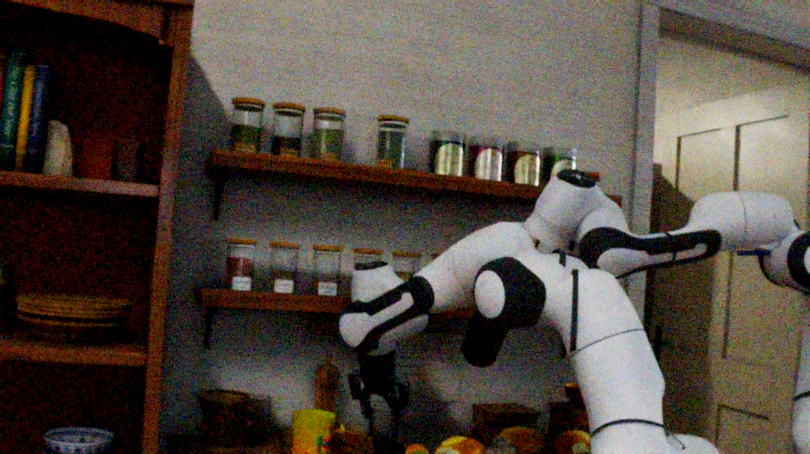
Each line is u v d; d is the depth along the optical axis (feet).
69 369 5.109
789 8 7.408
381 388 5.149
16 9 4.517
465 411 6.169
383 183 5.374
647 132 6.710
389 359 5.083
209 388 5.476
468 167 5.878
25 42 4.984
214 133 5.478
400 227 5.969
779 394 8.532
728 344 9.550
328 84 5.764
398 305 4.282
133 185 4.318
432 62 6.051
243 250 5.353
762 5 7.272
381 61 5.906
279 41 5.632
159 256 4.360
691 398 10.163
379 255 5.556
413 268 6.008
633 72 6.713
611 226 4.373
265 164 5.068
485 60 6.210
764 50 7.632
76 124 5.116
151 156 5.296
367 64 5.868
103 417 5.188
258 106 5.233
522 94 6.327
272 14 5.612
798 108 8.568
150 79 5.286
